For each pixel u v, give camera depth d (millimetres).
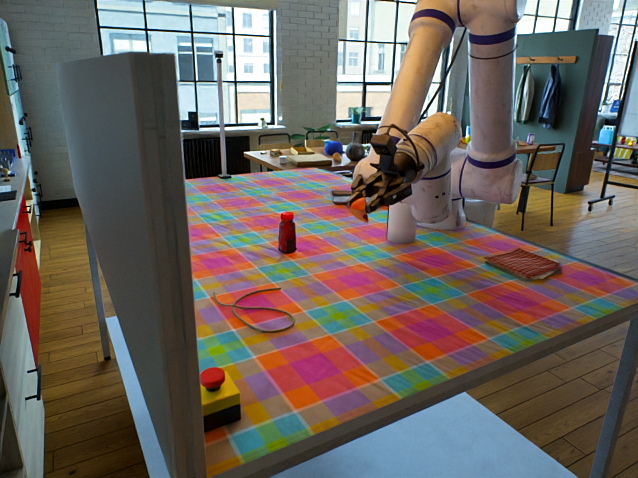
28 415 1521
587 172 6201
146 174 497
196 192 2187
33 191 4103
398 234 1560
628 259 3949
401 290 1234
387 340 1002
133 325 788
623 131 5119
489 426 1727
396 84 1261
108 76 607
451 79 7189
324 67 6121
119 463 1823
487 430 1708
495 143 1485
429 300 1182
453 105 7357
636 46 4878
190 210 1905
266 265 1378
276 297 1184
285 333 1022
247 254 1459
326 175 2595
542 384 2332
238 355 940
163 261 534
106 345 2439
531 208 5415
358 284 1265
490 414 1788
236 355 940
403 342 996
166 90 483
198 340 990
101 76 671
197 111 5356
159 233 522
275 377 875
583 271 1375
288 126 6120
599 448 1438
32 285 2562
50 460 1832
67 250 3935
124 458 1846
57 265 3634
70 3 4629
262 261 1407
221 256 1439
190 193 2167
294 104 6071
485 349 976
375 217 1855
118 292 947
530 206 5497
